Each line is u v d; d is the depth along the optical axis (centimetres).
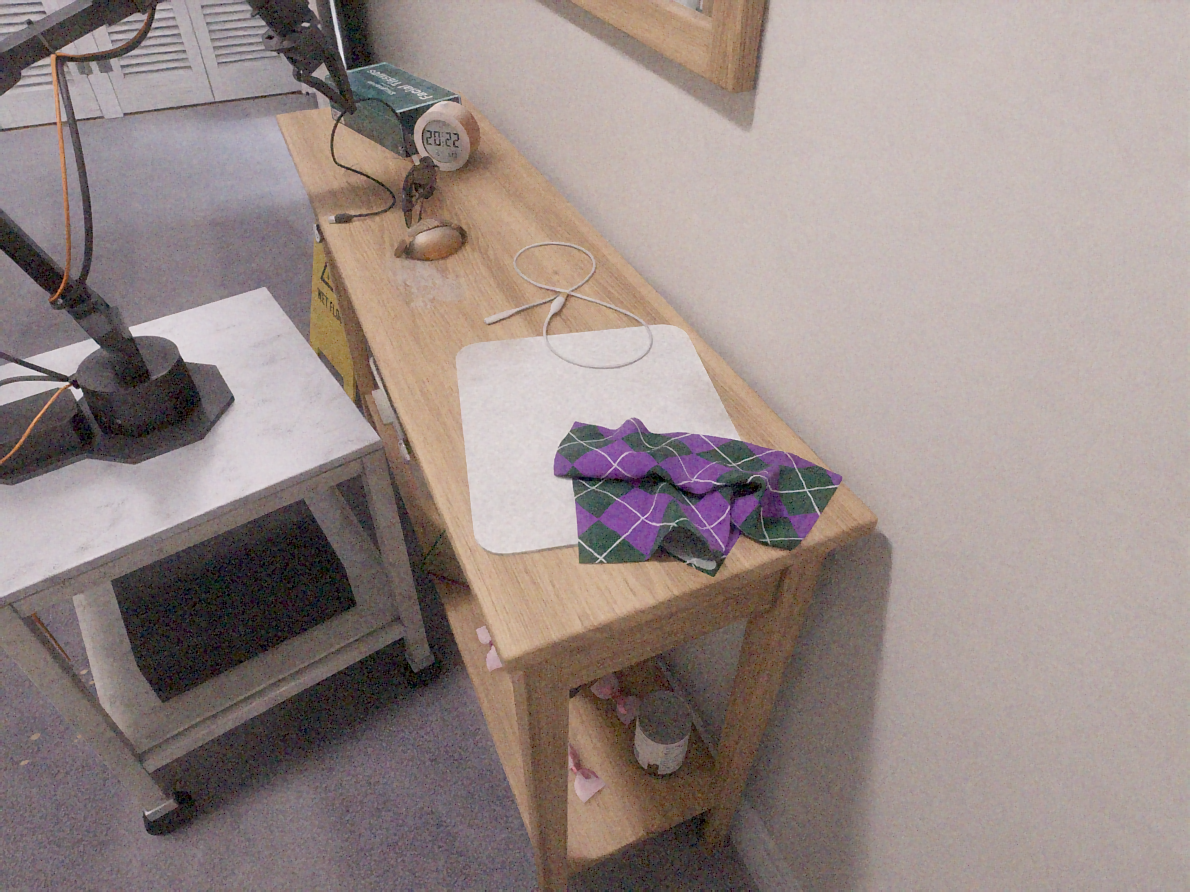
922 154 53.6
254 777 129.0
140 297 240.8
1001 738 62.1
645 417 74.7
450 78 157.4
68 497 93.9
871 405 65.6
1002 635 58.9
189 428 102.1
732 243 78.5
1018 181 47.5
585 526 64.1
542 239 102.4
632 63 87.3
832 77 59.5
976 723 64.3
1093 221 43.9
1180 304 40.8
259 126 349.2
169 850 120.4
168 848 120.7
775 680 86.2
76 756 131.6
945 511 60.9
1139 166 40.8
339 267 97.1
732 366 85.1
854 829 88.0
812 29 60.1
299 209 286.9
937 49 50.2
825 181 63.4
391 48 200.7
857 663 78.3
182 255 260.7
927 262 55.8
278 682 119.5
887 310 60.8
